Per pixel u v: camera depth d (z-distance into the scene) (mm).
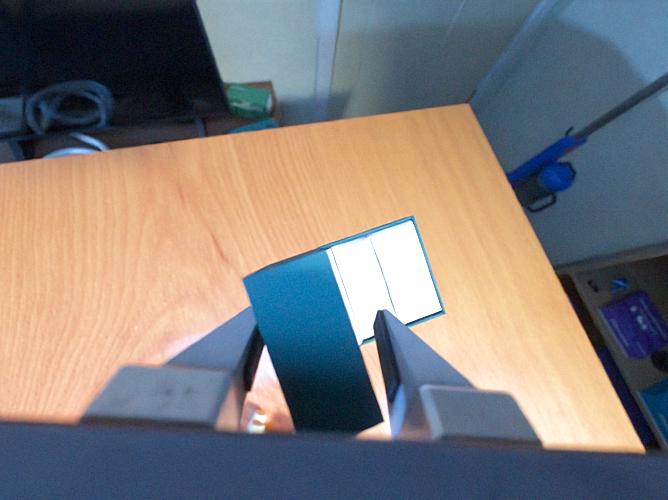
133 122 773
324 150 547
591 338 1258
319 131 560
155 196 469
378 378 427
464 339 466
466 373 448
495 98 1467
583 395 464
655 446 1035
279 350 67
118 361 386
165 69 659
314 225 493
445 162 581
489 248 529
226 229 468
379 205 525
